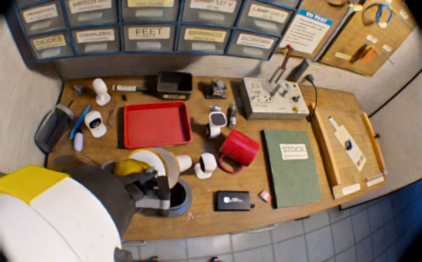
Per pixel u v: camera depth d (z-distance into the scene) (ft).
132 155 1.086
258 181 2.073
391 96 3.509
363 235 5.008
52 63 1.851
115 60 2.120
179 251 4.106
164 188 0.675
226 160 2.112
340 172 2.294
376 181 2.368
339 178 2.125
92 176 0.463
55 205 0.261
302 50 2.193
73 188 0.336
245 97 2.410
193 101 2.361
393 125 3.557
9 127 1.124
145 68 2.329
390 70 2.643
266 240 4.566
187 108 2.302
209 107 2.367
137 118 2.110
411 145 3.007
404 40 1.844
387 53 2.155
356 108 3.055
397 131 3.436
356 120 2.843
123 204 0.496
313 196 2.044
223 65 2.466
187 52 1.534
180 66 2.393
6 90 1.049
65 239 0.225
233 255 4.270
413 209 5.986
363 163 2.455
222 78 2.617
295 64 2.538
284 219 1.929
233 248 4.352
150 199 0.626
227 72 2.589
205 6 1.182
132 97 2.228
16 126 1.233
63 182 0.333
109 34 1.246
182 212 1.608
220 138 2.213
